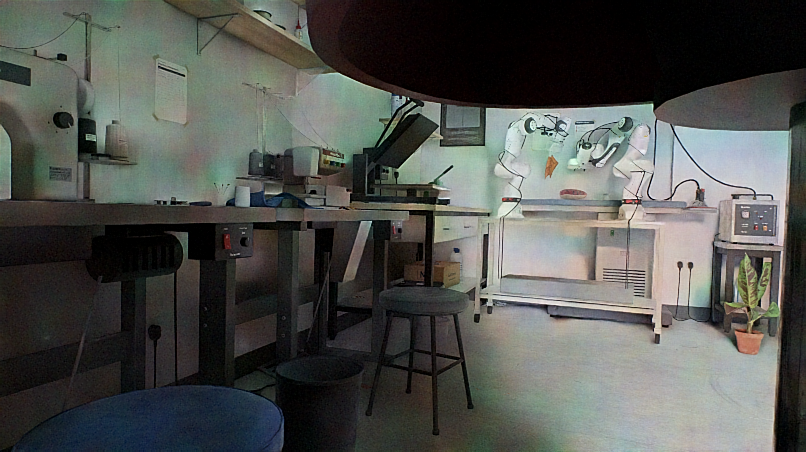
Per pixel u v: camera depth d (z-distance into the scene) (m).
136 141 1.697
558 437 1.732
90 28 1.420
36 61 1.025
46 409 1.439
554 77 0.280
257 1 2.277
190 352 1.967
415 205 2.731
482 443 1.672
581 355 2.763
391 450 1.607
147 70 1.727
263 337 2.415
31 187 1.042
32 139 1.037
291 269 1.696
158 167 1.788
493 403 2.030
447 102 0.279
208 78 2.005
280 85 2.470
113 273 1.245
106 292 1.610
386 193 3.816
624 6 0.268
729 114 0.165
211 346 1.407
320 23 0.165
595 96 0.273
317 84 2.802
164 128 1.807
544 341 3.050
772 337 3.296
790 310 0.147
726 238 3.502
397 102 3.646
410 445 1.645
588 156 3.746
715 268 3.712
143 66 1.711
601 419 1.895
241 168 2.217
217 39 2.044
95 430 0.665
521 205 3.897
